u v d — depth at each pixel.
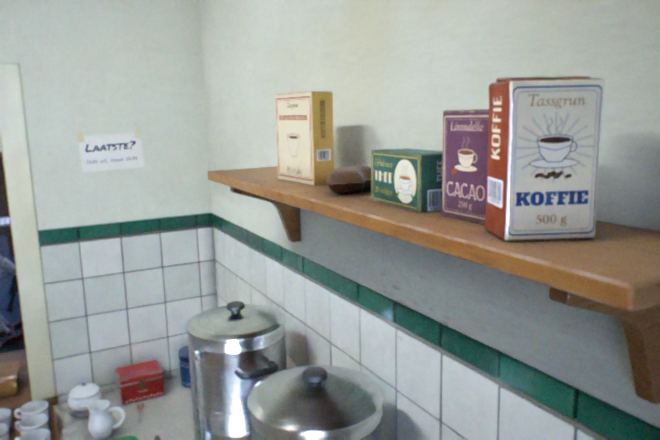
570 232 0.561
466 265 0.877
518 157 0.546
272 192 1.016
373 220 0.724
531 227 0.558
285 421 0.897
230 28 1.714
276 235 1.555
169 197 2.013
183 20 1.949
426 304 0.979
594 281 0.444
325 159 1.047
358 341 1.205
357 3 1.076
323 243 1.306
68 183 1.851
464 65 0.837
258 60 1.542
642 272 0.448
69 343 1.921
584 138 0.546
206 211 2.084
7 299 5.963
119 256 1.957
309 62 1.276
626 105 0.619
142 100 1.923
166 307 2.062
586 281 0.451
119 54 1.869
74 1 1.785
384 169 0.808
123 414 1.704
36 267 1.839
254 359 1.267
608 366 0.672
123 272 1.975
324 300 1.331
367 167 0.948
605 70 0.637
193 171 2.040
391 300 1.071
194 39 1.975
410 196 0.753
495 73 0.784
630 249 0.521
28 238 1.816
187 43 1.966
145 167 1.959
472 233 0.604
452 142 0.682
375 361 1.152
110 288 1.959
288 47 1.366
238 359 1.255
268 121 1.523
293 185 1.051
